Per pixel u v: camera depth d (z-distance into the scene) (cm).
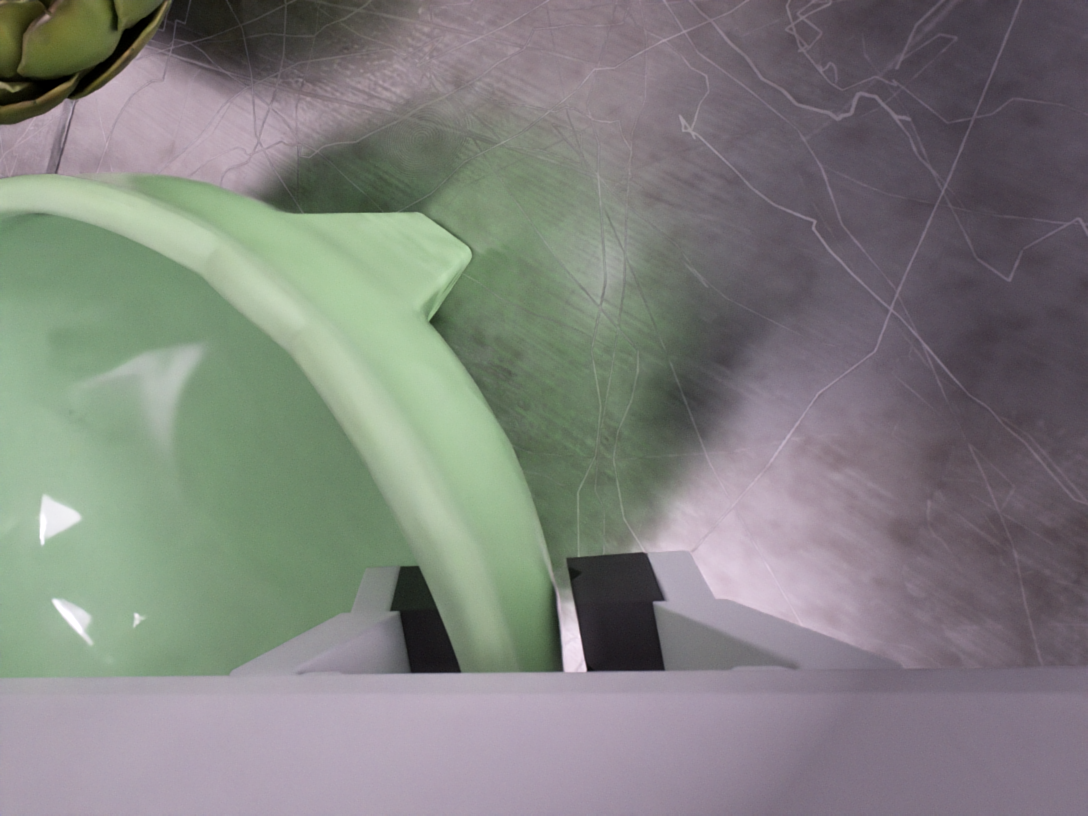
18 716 8.2
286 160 17.8
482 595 9.2
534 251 15.0
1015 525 11.7
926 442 12.2
